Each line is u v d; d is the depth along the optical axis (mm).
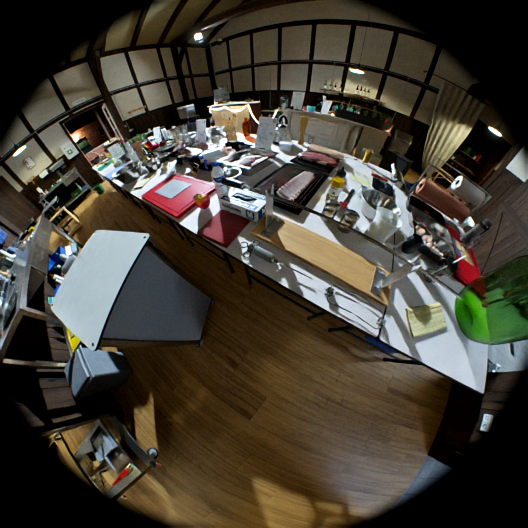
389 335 364
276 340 1015
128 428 562
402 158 1709
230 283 1267
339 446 545
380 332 374
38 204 1619
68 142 1592
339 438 582
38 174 1321
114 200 2269
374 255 526
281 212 659
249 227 614
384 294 420
